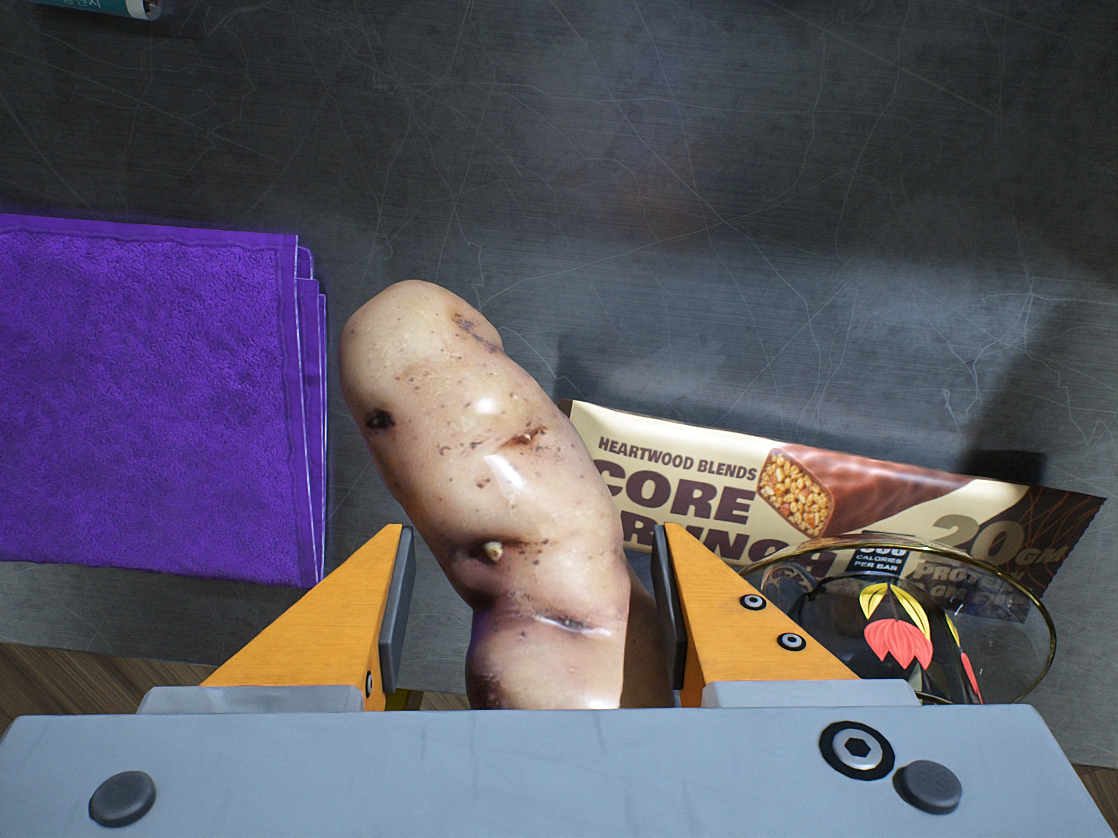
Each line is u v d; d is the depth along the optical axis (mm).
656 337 311
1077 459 321
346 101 285
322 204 299
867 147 282
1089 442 318
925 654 286
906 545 282
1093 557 337
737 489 311
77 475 339
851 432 322
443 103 283
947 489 307
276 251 302
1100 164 280
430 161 291
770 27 269
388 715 108
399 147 290
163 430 329
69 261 304
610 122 283
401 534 174
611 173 289
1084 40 266
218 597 369
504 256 303
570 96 280
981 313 301
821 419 321
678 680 154
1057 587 344
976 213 288
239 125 290
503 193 294
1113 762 377
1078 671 359
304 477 333
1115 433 316
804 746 105
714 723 107
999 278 296
